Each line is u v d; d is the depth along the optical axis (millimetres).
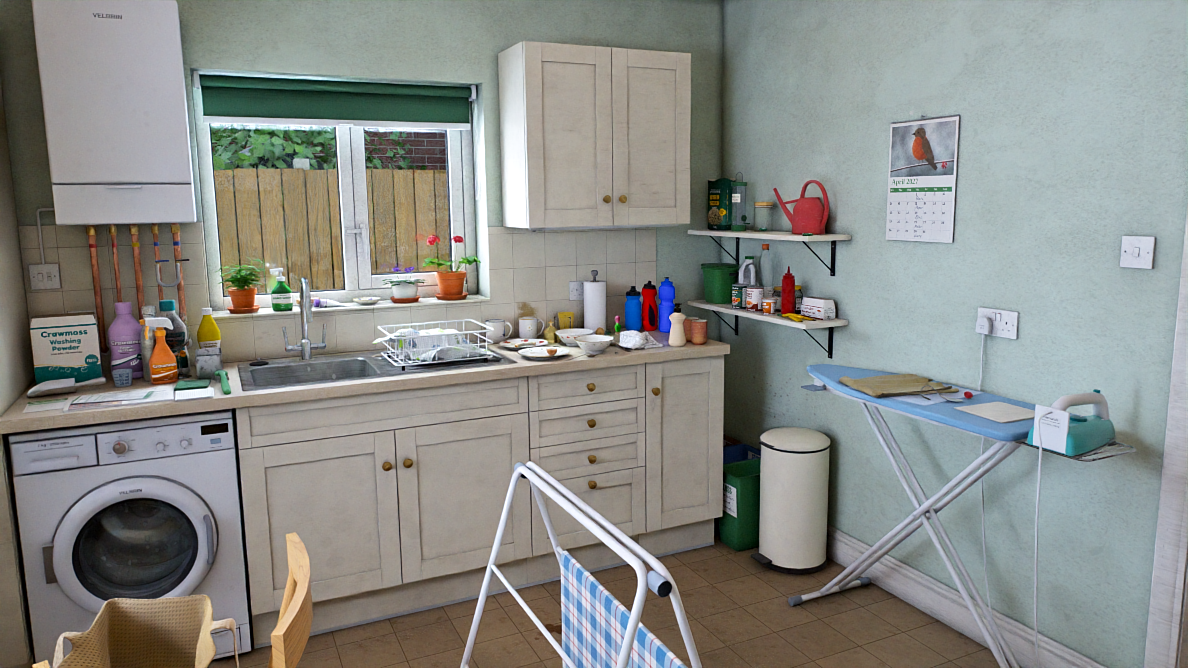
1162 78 2126
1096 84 2282
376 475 2829
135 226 2861
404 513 2890
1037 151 2458
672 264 3908
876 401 2573
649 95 3402
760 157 3676
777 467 3253
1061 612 2500
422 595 3028
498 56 3404
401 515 2886
